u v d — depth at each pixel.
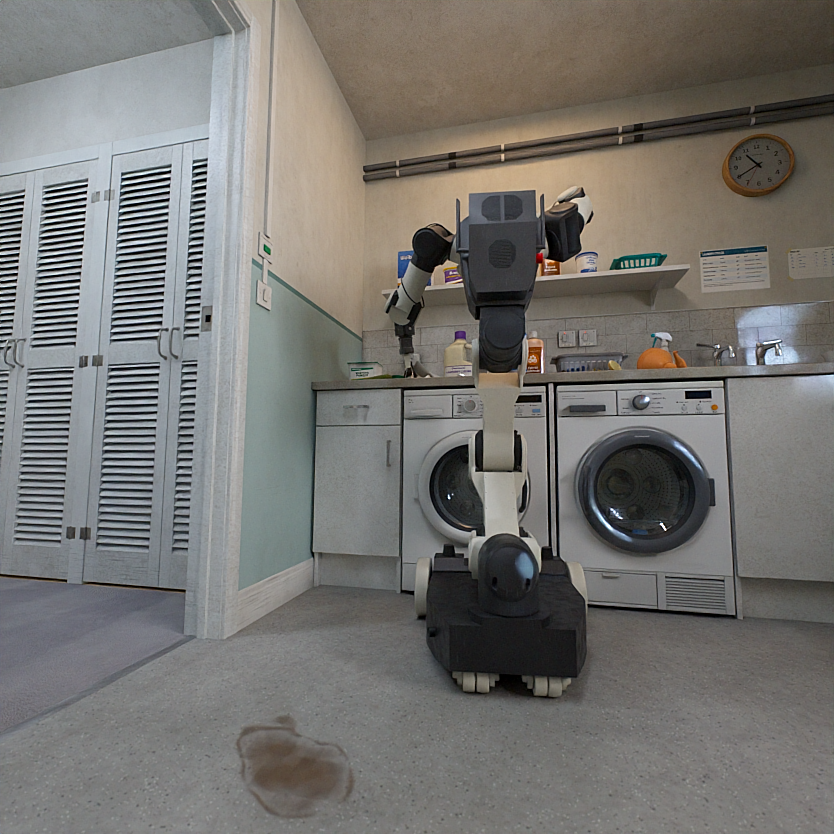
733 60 2.161
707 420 1.624
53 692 1.054
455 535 1.748
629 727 0.929
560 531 1.707
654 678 1.138
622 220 2.335
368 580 1.919
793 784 0.767
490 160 2.489
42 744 0.863
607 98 2.392
